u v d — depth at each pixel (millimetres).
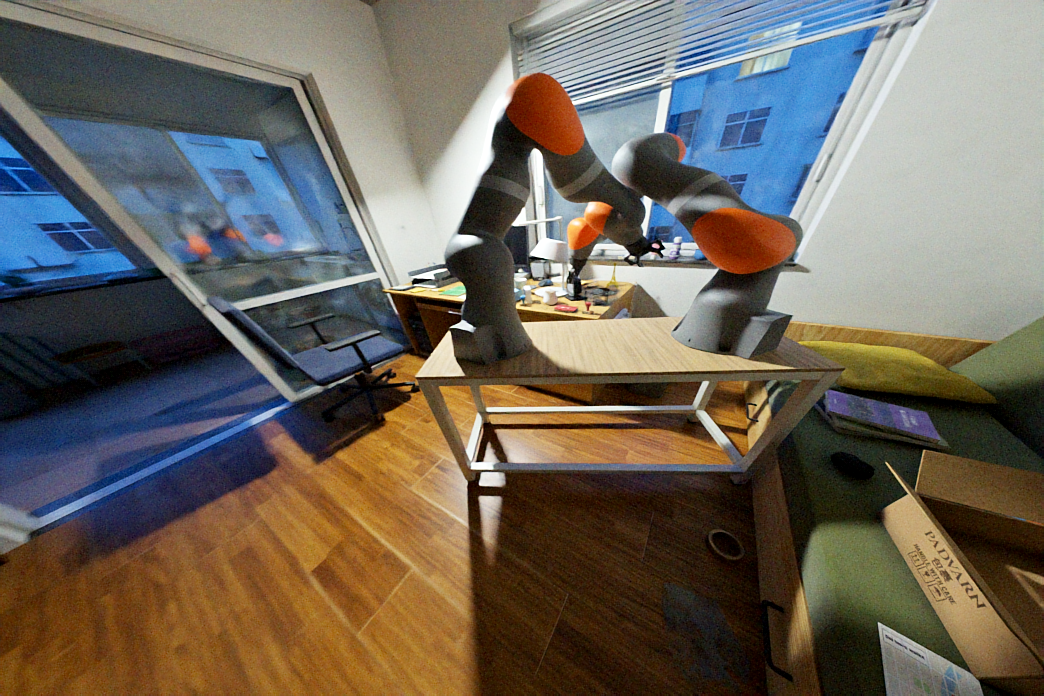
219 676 709
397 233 1965
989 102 818
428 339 2088
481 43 1348
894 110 903
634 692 641
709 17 994
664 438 1318
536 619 767
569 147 613
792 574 657
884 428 817
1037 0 711
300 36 1305
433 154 1834
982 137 856
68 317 2249
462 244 658
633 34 1103
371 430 1505
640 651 699
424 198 2066
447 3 1321
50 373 2198
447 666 698
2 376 2092
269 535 1026
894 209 1022
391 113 1721
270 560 949
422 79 1586
